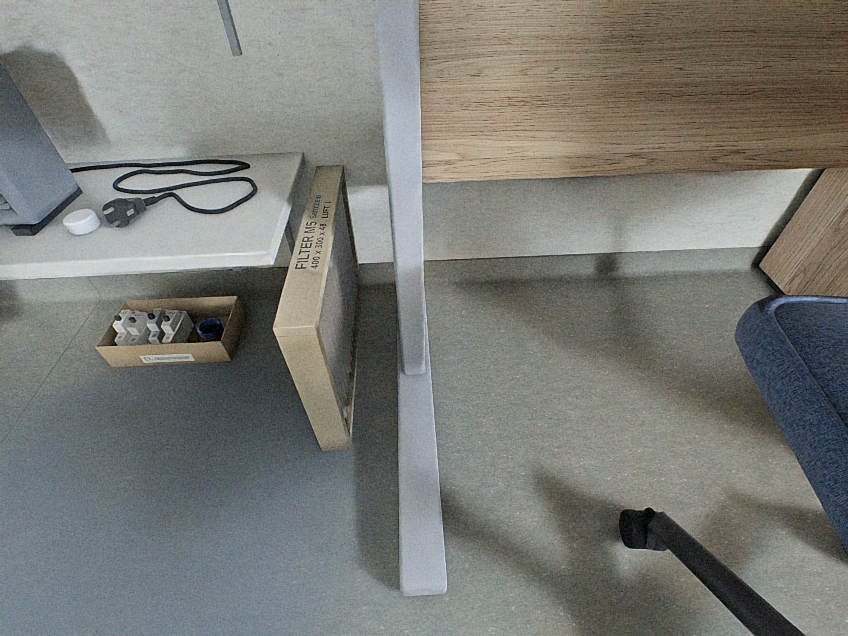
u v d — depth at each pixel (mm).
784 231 886
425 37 502
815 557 570
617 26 501
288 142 743
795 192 858
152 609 546
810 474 224
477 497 640
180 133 723
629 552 582
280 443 709
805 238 838
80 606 549
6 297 964
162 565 583
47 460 695
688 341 845
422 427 680
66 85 661
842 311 263
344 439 673
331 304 632
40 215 583
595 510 622
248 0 595
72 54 631
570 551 585
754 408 735
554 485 650
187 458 693
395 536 604
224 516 628
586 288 961
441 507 631
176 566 581
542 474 662
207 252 550
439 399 763
